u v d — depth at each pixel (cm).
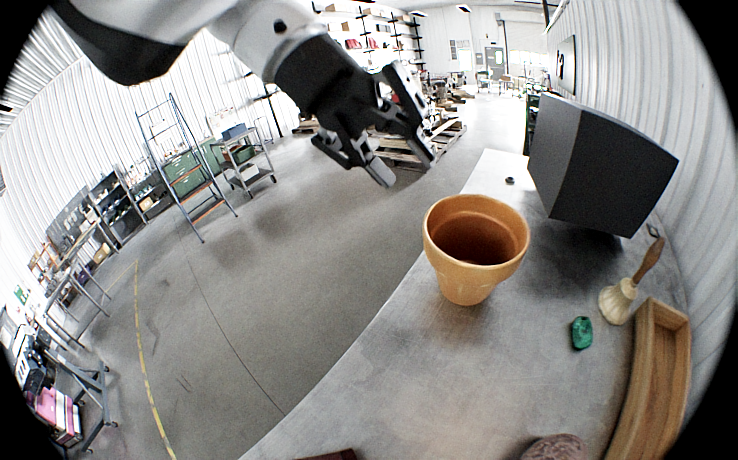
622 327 15.8
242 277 169.8
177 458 44.7
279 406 86.2
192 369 102.4
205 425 70.9
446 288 28.8
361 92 17.6
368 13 627.2
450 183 221.3
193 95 364.9
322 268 163.6
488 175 57.0
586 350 17.2
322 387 24.4
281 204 255.1
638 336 11.9
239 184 291.0
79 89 117.6
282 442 17.8
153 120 308.2
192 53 315.4
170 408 74.4
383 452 16.3
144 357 104.6
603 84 63.4
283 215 234.3
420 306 32.0
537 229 37.7
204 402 83.8
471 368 22.6
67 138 132.5
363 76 16.5
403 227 182.4
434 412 19.3
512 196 47.7
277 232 211.5
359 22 655.9
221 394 90.0
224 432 69.7
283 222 223.4
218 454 56.9
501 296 29.5
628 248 24.8
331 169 305.2
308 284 153.5
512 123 358.3
